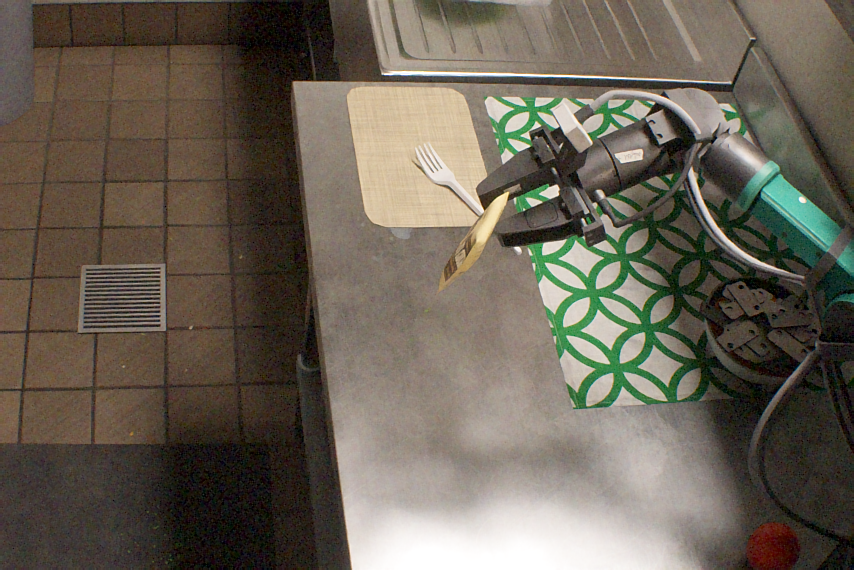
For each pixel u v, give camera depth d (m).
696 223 1.545
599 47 1.813
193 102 2.910
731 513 1.226
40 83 2.880
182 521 2.086
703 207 1.011
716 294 1.381
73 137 2.757
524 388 1.308
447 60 1.715
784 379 1.295
